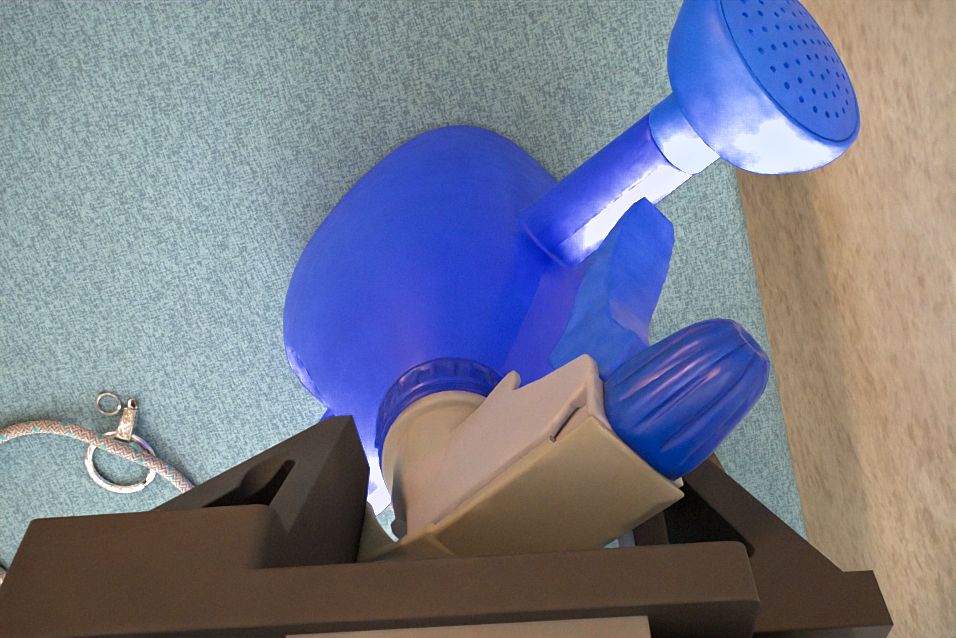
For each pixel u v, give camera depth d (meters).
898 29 0.286
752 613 0.087
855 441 0.435
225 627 0.088
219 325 0.340
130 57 0.308
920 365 0.342
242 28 0.307
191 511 0.100
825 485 0.502
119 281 0.332
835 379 0.436
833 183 0.370
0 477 0.353
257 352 0.345
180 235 0.328
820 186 0.384
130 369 0.343
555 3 0.313
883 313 0.360
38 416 0.346
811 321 0.445
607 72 0.322
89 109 0.312
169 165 0.320
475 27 0.313
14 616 0.092
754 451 0.376
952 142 0.275
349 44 0.312
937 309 0.316
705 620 0.088
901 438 0.380
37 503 0.358
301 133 0.320
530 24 0.315
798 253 0.435
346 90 0.317
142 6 0.303
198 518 0.099
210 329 0.341
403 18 0.311
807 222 0.411
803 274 0.436
